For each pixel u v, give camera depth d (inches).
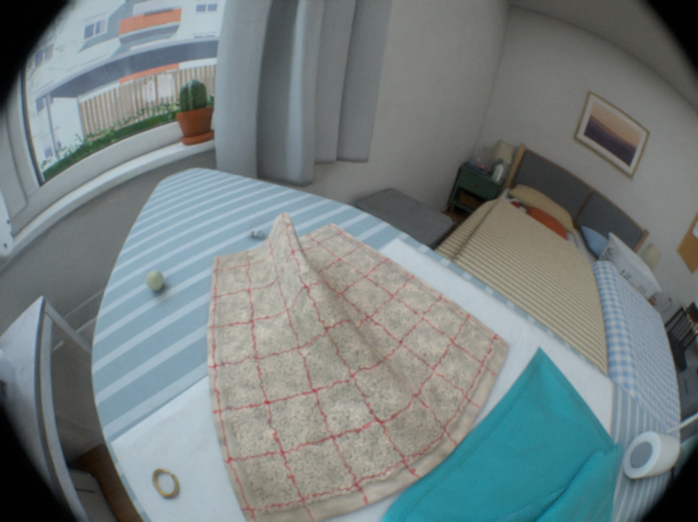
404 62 27.25
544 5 23.08
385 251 9.35
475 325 6.81
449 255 27.67
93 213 9.99
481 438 4.12
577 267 29.78
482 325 6.82
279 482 3.01
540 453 3.43
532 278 25.51
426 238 31.60
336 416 4.41
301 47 10.77
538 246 32.42
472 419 4.47
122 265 6.56
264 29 9.67
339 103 19.12
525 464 3.29
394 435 3.99
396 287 7.72
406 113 35.68
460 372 5.54
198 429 3.49
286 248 6.64
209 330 5.43
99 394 2.81
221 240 8.71
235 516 2.12
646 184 31.29
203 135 14.90
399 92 31.01
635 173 33.93
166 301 5.99
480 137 75.06
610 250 34.35
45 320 4.14
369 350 4.90
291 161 17.27
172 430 3.20
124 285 5.91
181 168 15.58
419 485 3.28
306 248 8.78
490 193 71.10
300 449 3.70
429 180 60.48
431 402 4.76
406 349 6.01
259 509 2.39
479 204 78.78
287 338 5.74
